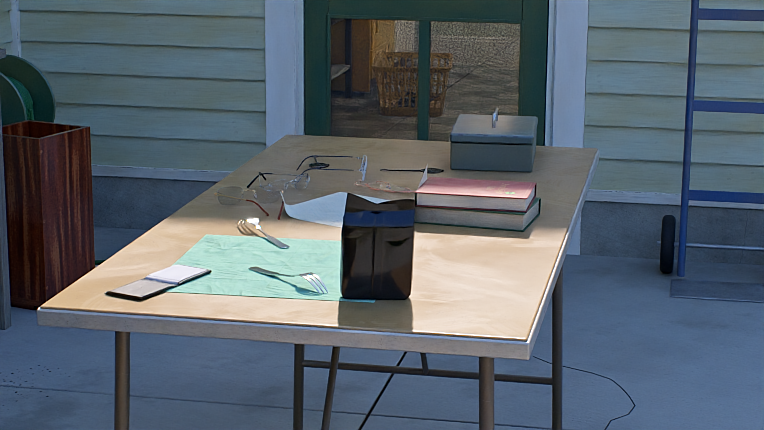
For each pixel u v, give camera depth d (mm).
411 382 4352
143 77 5886
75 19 5885
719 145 5520
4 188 4718
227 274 2651
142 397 4221
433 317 2427
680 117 5522
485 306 2486
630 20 5480
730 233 5569
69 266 5024
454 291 2566
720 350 4644
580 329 4831
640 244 5641
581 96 5567
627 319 4935
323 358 4545
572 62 5546
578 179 3411
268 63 5765
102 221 6031
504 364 4506
